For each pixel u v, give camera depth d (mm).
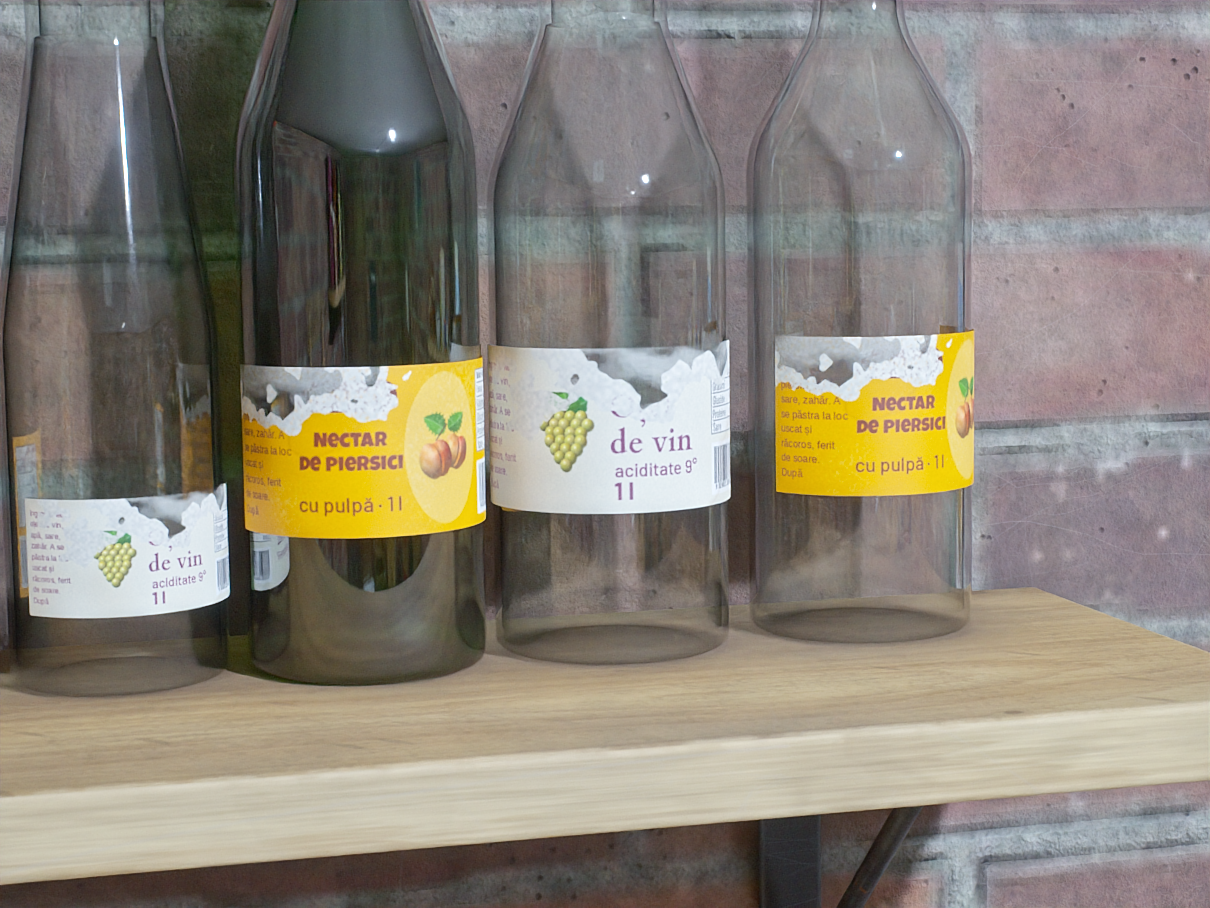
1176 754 645
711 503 718
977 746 629
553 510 705
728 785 612
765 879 829
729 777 612
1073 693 661
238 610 776
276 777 581
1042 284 837
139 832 573
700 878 829
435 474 684
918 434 729
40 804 566
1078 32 832
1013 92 827
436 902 804
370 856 796
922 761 625
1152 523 859
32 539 672
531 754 599
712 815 611
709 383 713
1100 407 849
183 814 575
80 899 773
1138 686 669
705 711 645
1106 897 870
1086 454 851
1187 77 843
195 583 683
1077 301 841
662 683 683
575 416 699
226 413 767
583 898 818
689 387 706
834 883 842
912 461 729
